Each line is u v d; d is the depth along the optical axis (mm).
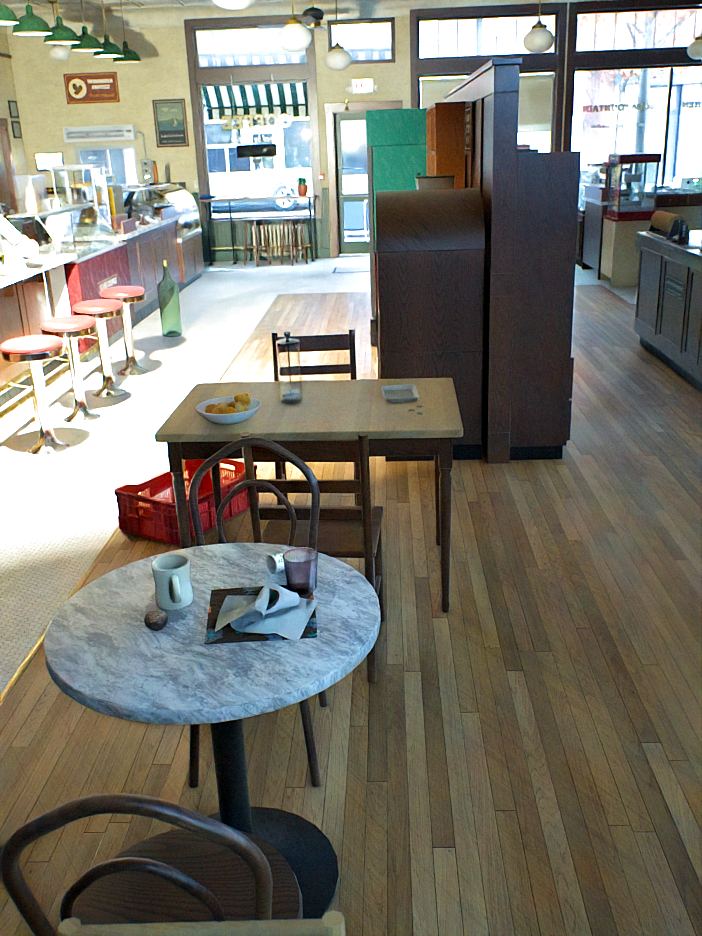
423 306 4713
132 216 10249
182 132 13343
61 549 4067
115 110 13284
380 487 4652
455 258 4622
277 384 3765
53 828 1195
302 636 1834
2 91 12785
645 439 5222
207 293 10995
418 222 4617
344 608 1940
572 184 4459
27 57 13077
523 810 2392
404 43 12835
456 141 5814
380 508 3204
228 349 7932
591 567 3713
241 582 2072
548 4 12577
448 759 2599
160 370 7274
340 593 2005
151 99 13214
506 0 12559
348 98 13113
